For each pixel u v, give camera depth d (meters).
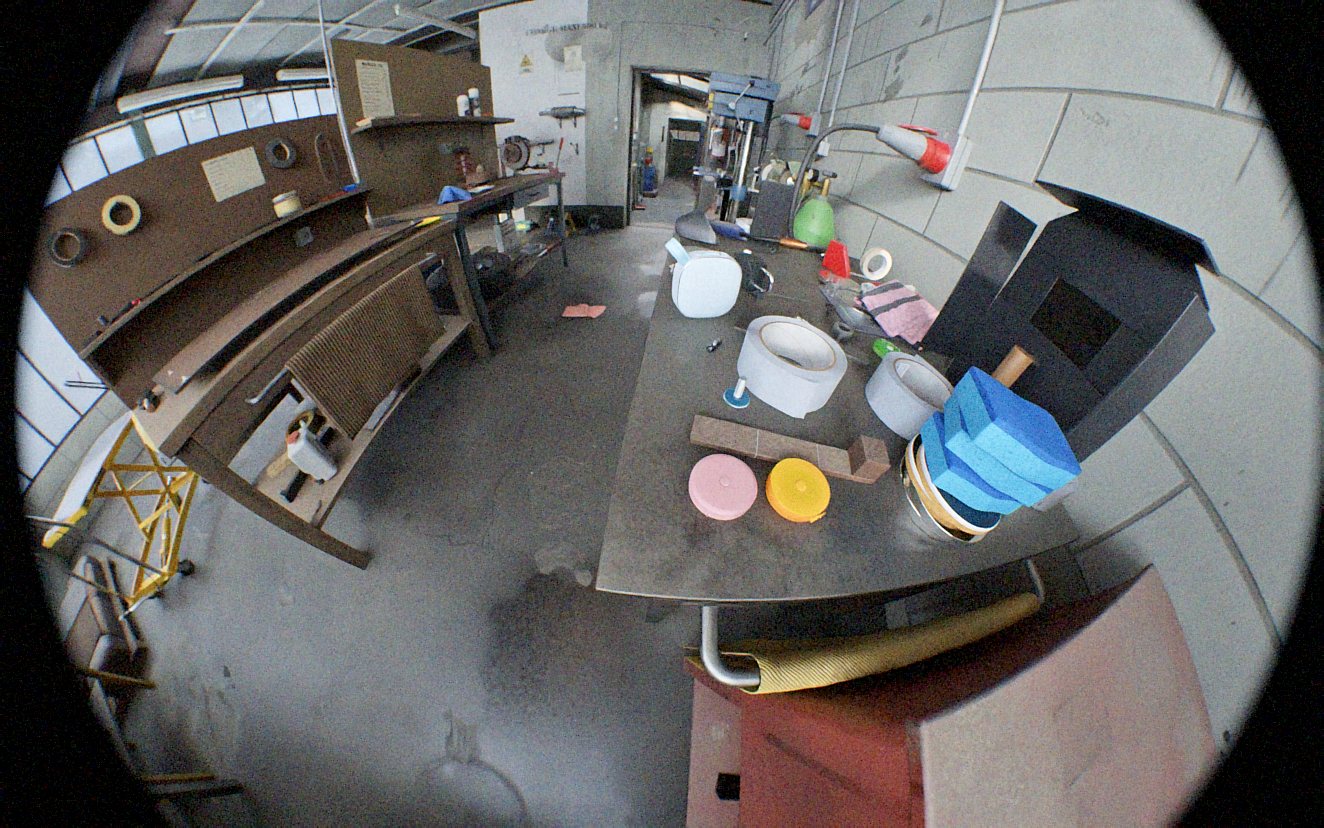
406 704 0.460
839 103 0.870
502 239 2.039
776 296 0.463
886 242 0.723
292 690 0.316
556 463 1.148
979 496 0.158
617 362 1.623
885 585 0.164
